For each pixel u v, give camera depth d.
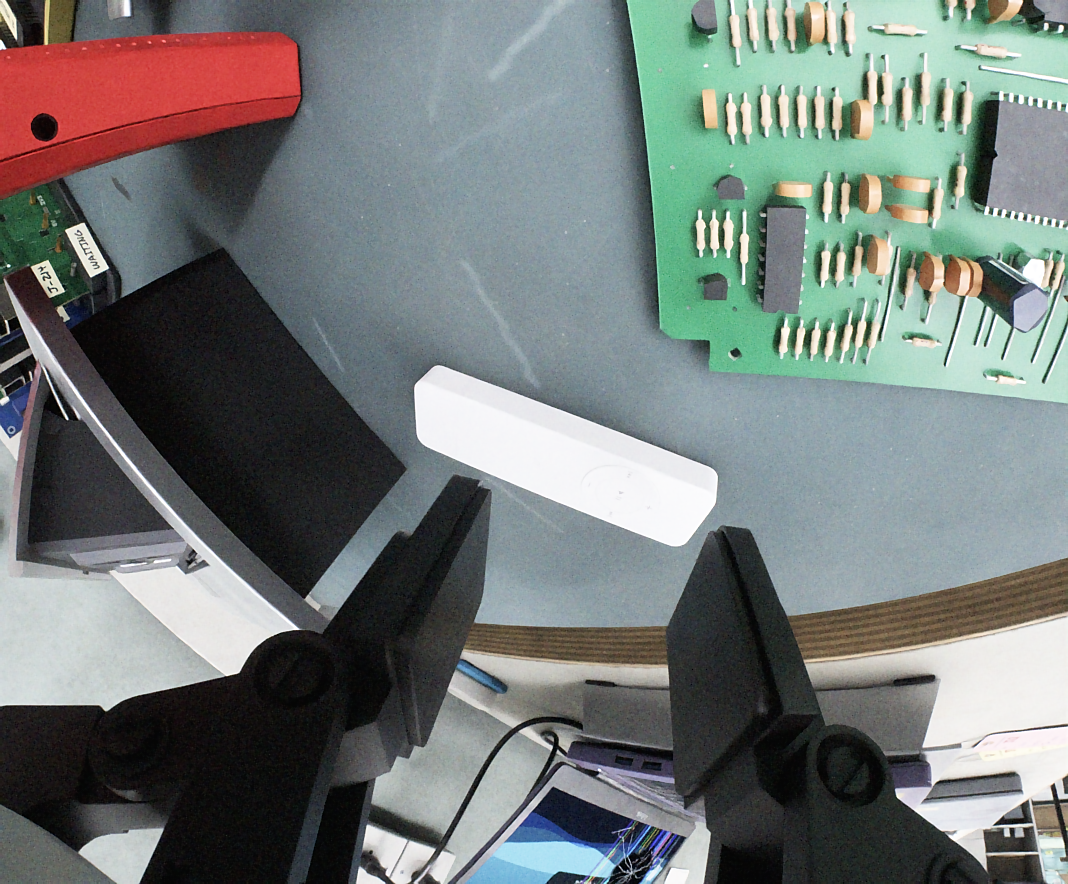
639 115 0.063
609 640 0.269
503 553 0.166
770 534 0.110
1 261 0.114
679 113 0.056
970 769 0.217
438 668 0.057
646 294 0.083
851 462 0.087
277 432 0.120
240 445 0.110
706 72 0.051
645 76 0.054
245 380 0.116
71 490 0.078
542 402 0.111
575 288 0.088
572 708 0.352
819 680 0.186
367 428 0.146
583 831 0.252
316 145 0.086
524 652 0.303
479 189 0.081
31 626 0.188
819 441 0.087
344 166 0.087
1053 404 0.055
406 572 0.051
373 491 0.140
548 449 0.107
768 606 0.052
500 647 0.322
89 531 0.079
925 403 0.071
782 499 0.101
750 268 0.068
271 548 0.108
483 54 0.063
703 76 0.051
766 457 0.095
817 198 0.056
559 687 0.319
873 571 0.103
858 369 0.070
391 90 0.072
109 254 0.157
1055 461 0.061
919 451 0.077
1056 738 0.144
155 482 0.074
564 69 0.061
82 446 0.083
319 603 0.378
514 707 0.430
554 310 0.093
